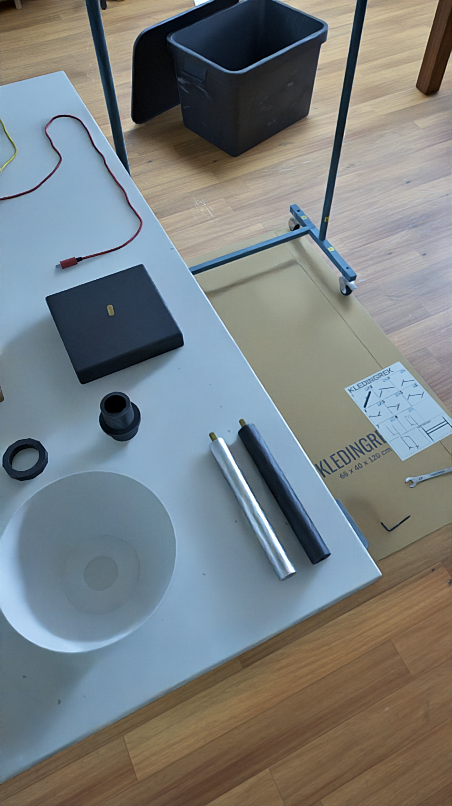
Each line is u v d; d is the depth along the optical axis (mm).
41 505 610
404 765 1158
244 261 1960
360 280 1908
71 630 573
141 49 2102
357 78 2611
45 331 823
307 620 1315
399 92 2541
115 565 634
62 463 705
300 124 2415
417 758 1164
